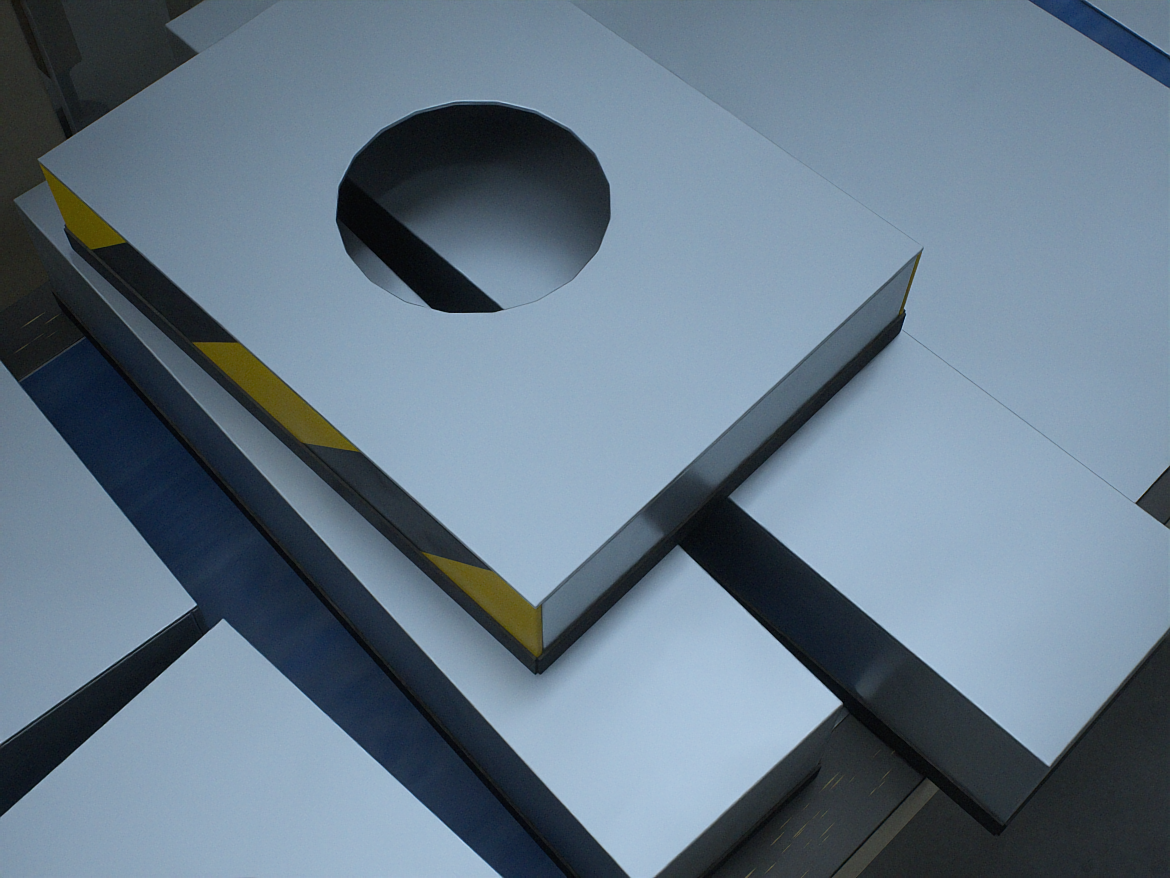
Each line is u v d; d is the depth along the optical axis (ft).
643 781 1.563
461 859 1.519
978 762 1.690
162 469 2.010
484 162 1.992
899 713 1.761
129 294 1.845
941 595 1.677
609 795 1.555
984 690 1.619
